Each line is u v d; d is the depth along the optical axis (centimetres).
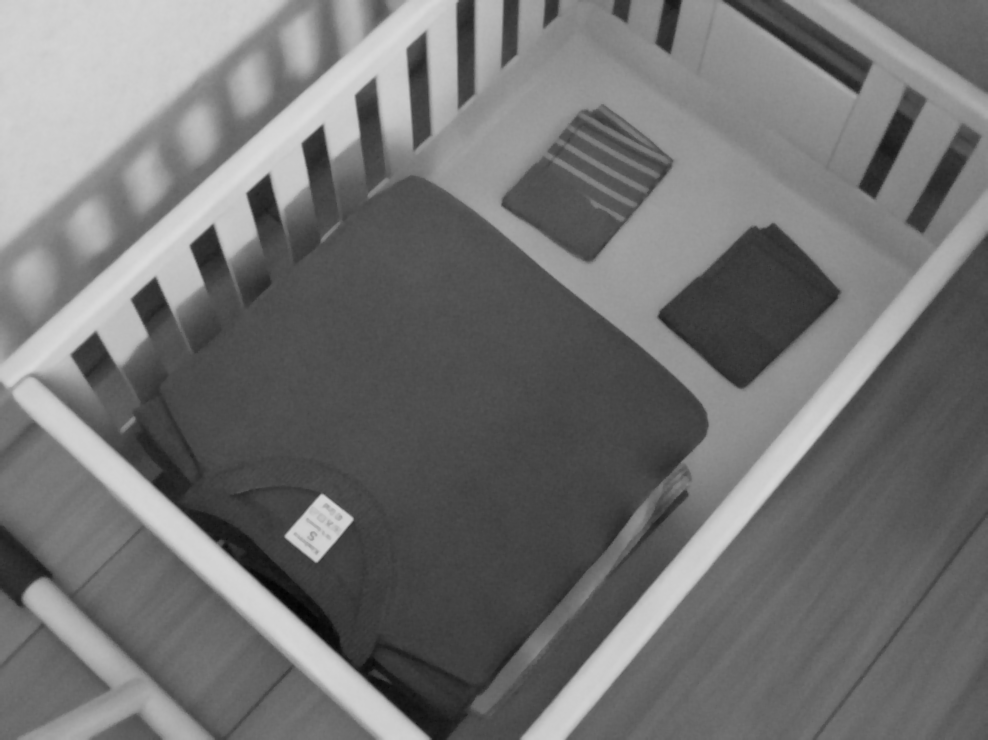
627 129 104.9
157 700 86.1
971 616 91.5
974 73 94.0
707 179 103.8
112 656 87.1
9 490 93.8
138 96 82.8
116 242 91.3
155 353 86.7
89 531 92.8
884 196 96.5
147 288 95.9
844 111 92.7
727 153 104.7
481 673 75.1
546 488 79.2
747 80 97.8
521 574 77.1
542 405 81.6
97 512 93.3
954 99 84.2
